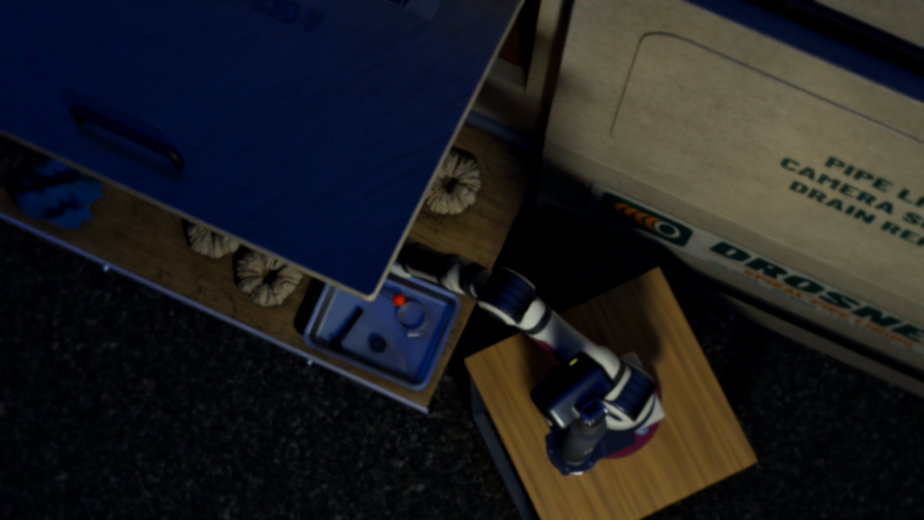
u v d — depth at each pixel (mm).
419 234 3173
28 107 2285
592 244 3501
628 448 3051
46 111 2284
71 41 2315
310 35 2334
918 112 2216
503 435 3103
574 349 2695
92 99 2292
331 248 2247
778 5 2207
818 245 2804
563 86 2657
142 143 2230
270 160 2279
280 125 2294
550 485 3087
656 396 2929
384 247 2251
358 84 2316
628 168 2860
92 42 2316
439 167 2296
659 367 3119
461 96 2318
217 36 2327
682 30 2297
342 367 3134
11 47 2309
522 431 3104
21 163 3205
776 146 2501
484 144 3199
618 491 3084
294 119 2297
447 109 2312
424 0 2357
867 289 2905
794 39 2208
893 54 2193
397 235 2256
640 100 2565
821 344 3441
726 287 3307
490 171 3191
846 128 2343
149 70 2308
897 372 3380
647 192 2940
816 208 2651
